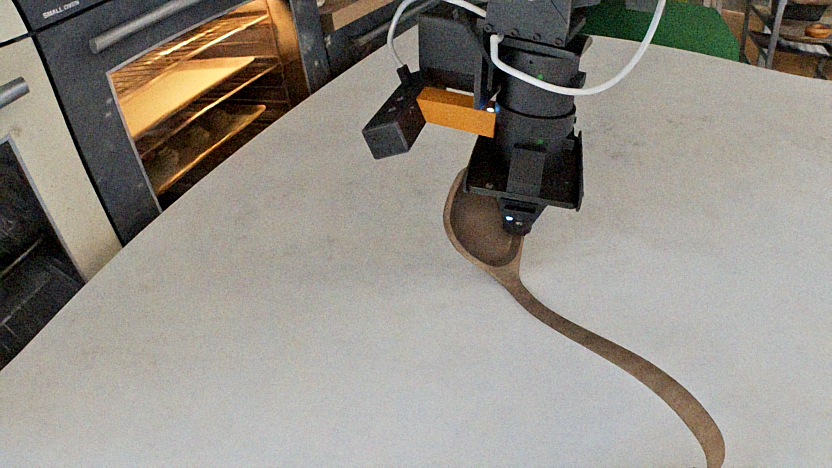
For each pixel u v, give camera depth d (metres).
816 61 3.043
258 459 0.316
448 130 0.661
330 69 1.052
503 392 0.342
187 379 0.377
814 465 0.242
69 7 0.484
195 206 0.588
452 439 0.317
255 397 0.359
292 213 0.548
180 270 0.491
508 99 0.350
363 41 1.053
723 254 0.416
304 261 0.481
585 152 0.583
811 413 0.269
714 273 0.399
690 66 0.804
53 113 0.505
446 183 0.560
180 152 0.977
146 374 0.383
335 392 0.358
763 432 0.269
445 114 0.380
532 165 0.351
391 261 0.467
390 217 0.521
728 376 0.313
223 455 0.319
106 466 0.307
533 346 0.370
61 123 0.520
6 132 0.449
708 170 0.528
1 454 0.314
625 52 0.868
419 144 0.639
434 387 0.353
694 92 0.708
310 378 0.370
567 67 0.321
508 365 0.360
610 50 0.879
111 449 0.320
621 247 0.444
